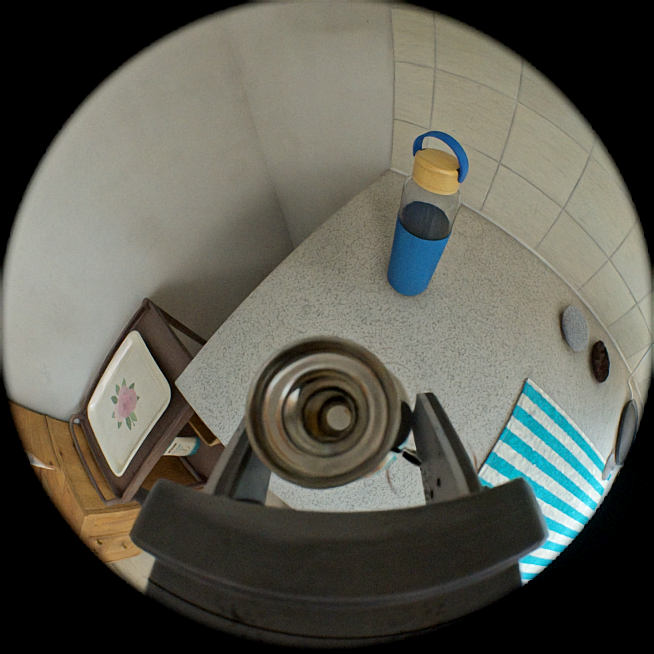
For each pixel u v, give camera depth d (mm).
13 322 199
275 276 403
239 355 356
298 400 81
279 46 287
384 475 272
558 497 182
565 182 206
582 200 195
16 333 219
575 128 101
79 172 262
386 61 248
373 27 169
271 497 1012
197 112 443
